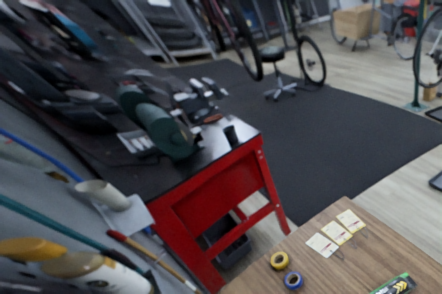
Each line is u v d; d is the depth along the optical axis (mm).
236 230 1616
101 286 430
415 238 2047
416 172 2433
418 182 2361
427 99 3260
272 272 843
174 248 1308
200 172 1179
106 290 440
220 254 2022
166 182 1127
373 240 894
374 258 860
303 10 5862
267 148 2762
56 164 831
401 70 4028
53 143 1233
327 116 3073
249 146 1308
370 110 3113
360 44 5058
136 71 1816
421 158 2547
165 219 1179
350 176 2410
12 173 723
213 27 2736
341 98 3370
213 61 4674
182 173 1158
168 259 1228
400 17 3913
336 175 2425
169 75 1832
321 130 2882
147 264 863
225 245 1611
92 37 2010
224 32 4862
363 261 855
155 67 1886
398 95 3388
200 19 3004
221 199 1486
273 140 2847
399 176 2405
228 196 1514
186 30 4497
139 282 476
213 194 1419
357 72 4014
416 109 3116
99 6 4412
